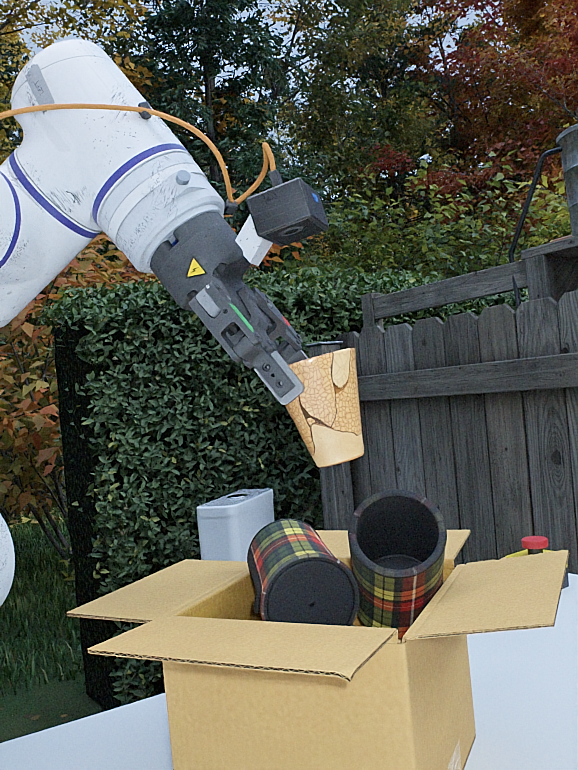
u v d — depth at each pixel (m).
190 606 0.599
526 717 0.685
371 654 0.428
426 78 27.997
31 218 0.581
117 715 0.774
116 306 2.525
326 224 0.588
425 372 2.301
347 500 2.650
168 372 2.545
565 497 1.925
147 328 2.572
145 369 2.480
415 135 22.162
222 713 0.534
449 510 2.305
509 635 0.914
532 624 0.446
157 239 0.565
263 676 0.519
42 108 0.524
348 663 0.410
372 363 2.588
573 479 1.900
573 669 0.787
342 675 0.397
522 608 0.483
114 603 0.621
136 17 16.169
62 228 0.599
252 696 0.523
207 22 12.215
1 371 3.724
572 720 0.669
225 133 13.670
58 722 2.498
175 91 11.836
